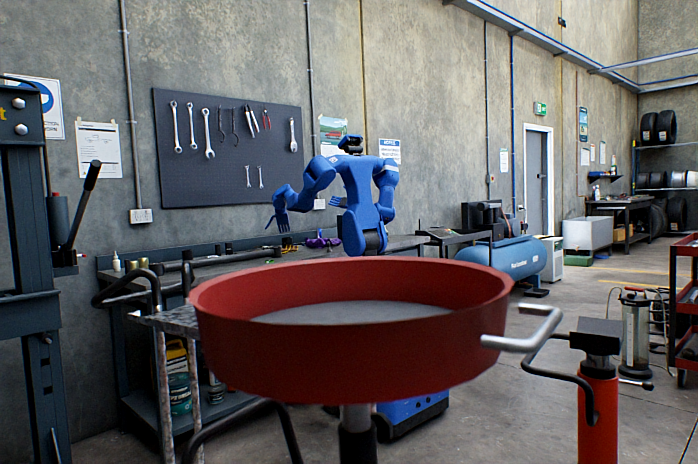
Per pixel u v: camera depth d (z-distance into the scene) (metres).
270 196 3.155
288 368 0.431
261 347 0.438
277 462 2.094
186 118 2.709
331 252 2.694
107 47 2.410
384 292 0.809
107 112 2.418
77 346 2.348
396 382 0.427
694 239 3.145
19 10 2.136
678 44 9.497
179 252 2.689
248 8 3.012
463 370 0.459
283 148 3.223
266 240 3.127
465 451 2.110
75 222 1.679
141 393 2.457
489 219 4.651
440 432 2.285
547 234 6.879
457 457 2.066
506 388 2.746
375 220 2.530
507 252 4.637
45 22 2.210
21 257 1.751
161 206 2.637
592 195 7.774
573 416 2.380
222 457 2.155
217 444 2.272
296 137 3.303
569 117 7.218
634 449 2.063
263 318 0.726
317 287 0.811
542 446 2.121
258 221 3.114
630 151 9.855
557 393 2.649
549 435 2.211
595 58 8.037
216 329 0.477
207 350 0.517
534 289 5.166
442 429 2.313
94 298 1.389
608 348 1.187
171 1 2.646
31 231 1.772
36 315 1.778
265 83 3.123
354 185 2.474
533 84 6.222
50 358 1.829
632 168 10.011
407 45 4.227
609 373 1.239
